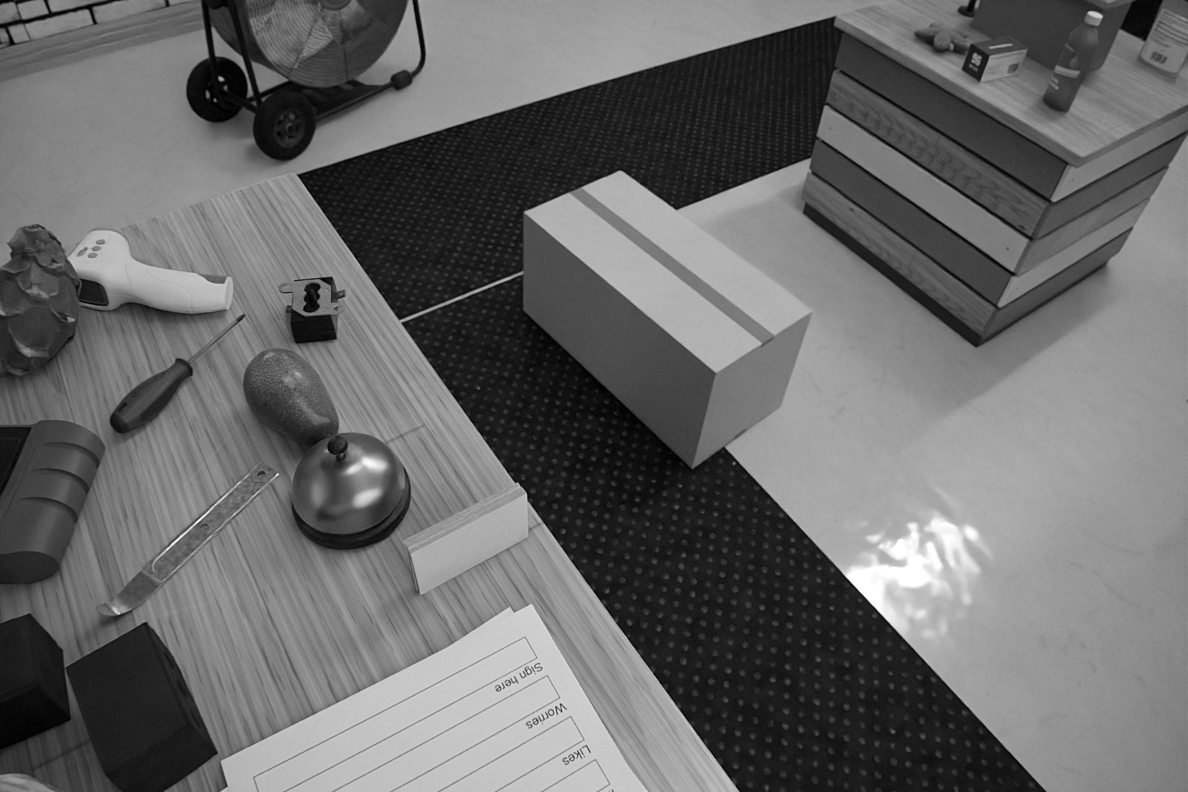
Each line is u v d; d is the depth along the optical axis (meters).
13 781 0.355
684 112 2.831
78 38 2.899
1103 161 1.783
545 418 1.880
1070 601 1.611
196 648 0.522
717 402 1.672
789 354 1.780
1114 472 1.842
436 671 0.516
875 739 1.413
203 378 0.679
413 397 0.675
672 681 1.474
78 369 0.679
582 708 0.504
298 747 0.479
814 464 1.826
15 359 0.647
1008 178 1.831
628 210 1.927
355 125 2.692
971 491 1.791
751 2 3.505
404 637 0.535
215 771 0.471
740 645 1.526
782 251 2.336
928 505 1.762
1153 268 2.375
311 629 0.535
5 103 2.730
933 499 1.773
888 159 2.099
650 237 1.862
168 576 0.551
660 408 1.794
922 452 1.861
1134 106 1.808
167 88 2.821
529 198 2.449
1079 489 1.805
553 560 0.579
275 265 0.779
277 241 0.804
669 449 1.835
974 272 2.005
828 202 2.340
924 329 2.142
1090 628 1.571
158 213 2.337
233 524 0.586
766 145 2.711
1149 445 1.901
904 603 1.600
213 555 0.568
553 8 3.366
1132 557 1.686
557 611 0.553
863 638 1.543
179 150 2.560
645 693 0.517
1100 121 1.747
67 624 0.527
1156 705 1.463
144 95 2.785
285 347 0.707
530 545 0.587
